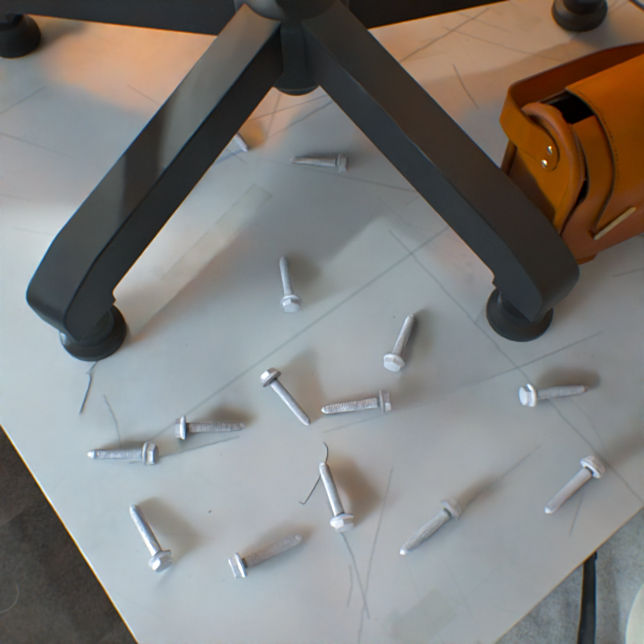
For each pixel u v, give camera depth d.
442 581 0.538
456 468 0.572
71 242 0.545
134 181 0.557
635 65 0.530
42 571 1.521
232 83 0.579
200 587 0.540
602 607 1.468
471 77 0.736
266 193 0.684
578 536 0.549
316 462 0.577
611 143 0.511
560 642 1.444
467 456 0.576
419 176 0.582
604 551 1.512
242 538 0.554
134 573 0.545
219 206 0.679
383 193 0.681
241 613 0.532
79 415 0.597
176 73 0.748
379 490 0.566
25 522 1.564
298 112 0.723
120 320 0.617
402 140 0.571
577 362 0.607
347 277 0.645
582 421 0.586
